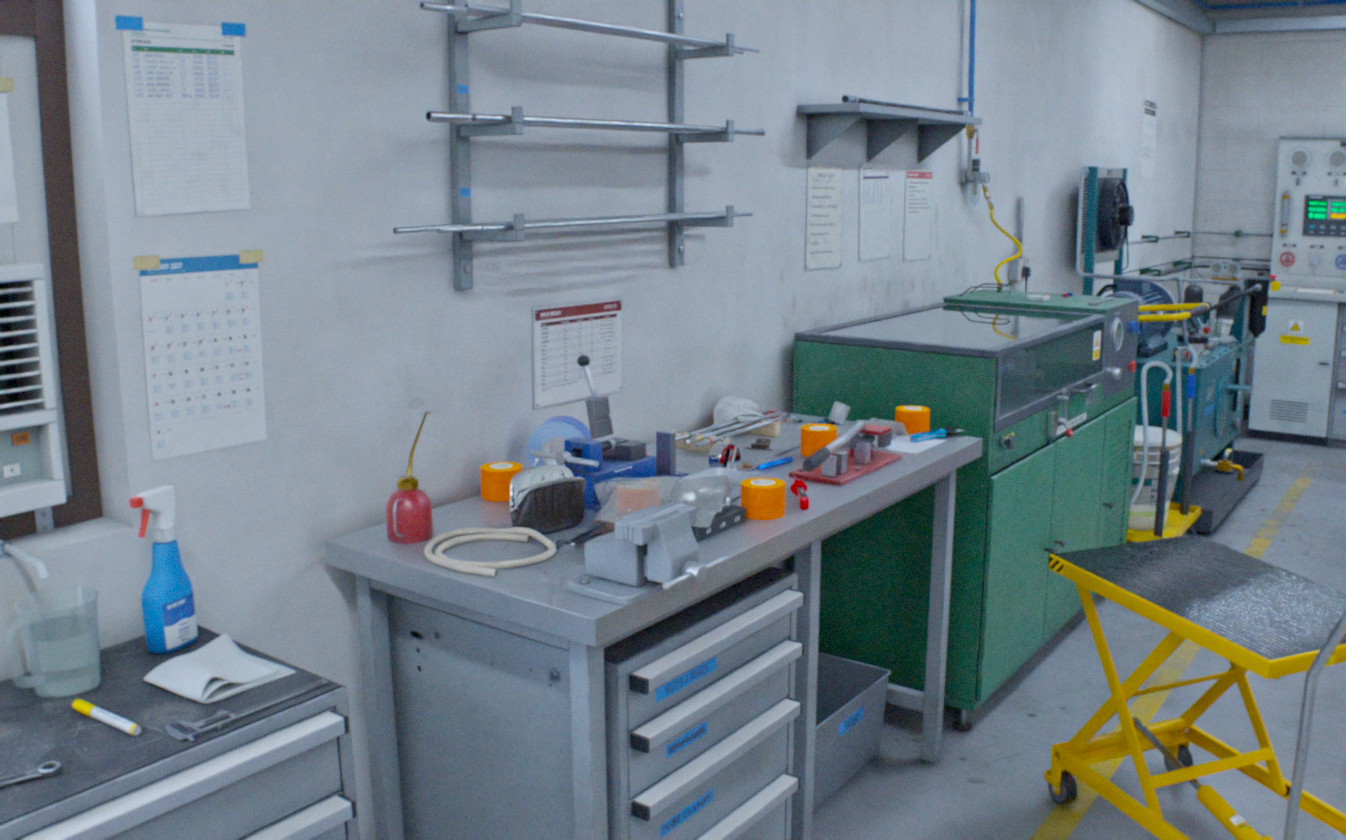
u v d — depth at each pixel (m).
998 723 3.309
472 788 2.129
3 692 1.622
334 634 2.186
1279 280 7.030
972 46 4.173
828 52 3.442
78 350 1.822
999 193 4.651
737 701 2.180
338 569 2.179
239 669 1.709
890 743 3.203
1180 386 4.858
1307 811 2.572
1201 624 2.335
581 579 1.849
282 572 2.075
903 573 3.273
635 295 2.823
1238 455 6.068
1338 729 3.199
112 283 1.757
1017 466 3.216
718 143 3.034
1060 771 2.832
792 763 2.387
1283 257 6.996
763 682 2.251
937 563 2.973
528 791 2.039
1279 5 6.948
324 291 2.089
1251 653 2.187
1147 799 2.551
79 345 1.823
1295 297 6.620
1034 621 3.503
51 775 1.385
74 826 1.331
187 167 1.837
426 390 2.315
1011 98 4.663
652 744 1.908
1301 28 6.880
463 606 1.910
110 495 1.860
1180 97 6.954
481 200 2.379
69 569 1.745
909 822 2.794
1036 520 3.405
